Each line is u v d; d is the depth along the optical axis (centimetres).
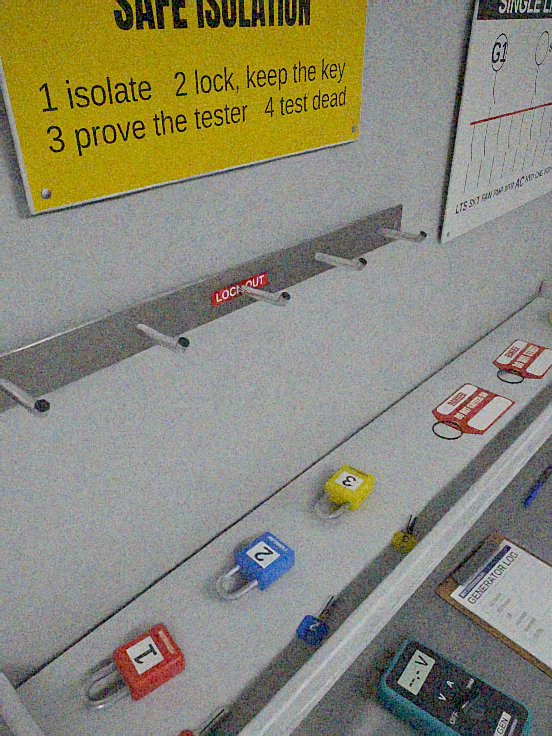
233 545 55.4
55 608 44.8
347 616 48.7
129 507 46.9
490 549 87.1
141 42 32.6
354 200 54.3
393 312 67.7
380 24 48.3
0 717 44.3
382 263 62.0
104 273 37.4
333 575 52.3
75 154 32.1
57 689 43.6
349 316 61.0
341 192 52.5
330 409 65.0
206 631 47.6
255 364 52.2
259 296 43.6
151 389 44.0
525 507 95.8
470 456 66.2
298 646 46.4
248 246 46.2
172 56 34.3
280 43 39.9
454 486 62.0
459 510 54.9
